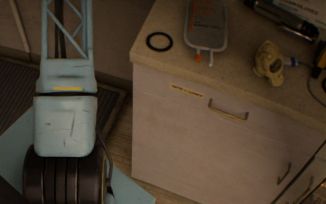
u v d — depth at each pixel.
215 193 1.492
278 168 1.133
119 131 1.912
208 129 1.140
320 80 0.862
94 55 1.827
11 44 2.028
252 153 1.135
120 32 1.598
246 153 1.151
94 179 0.652
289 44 0.909
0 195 0.454
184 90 1.028
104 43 1.713
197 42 0.907
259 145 1.081
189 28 0.920
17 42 1.989
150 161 1.506
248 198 1.399
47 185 0.664
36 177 0.666
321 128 0.841
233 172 1.289
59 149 0.665
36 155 0.679
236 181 1.333
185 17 0.949
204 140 1.203
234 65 0.905
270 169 1.160
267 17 0.937
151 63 0.953
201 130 1.162
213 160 1.284
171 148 1.345
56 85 0.641
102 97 1.924
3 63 2.086
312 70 0.866
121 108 1.954
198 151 1.279
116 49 1.715
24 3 1.671
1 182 0.459
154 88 1.084
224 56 0.917
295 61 0.873
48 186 0.664
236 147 1.150
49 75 0.643
